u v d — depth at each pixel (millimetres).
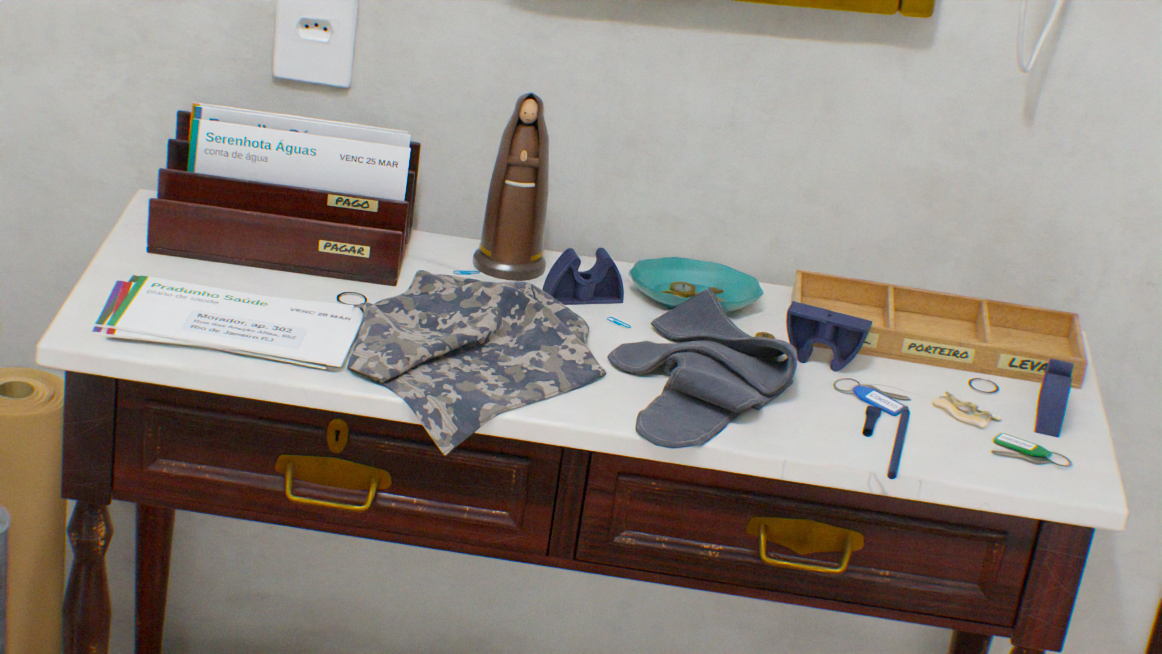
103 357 2127
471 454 2159
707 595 2643
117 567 2700
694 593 2643
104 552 2275
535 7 2350
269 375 2128
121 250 2317
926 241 2425
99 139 2460
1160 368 2465
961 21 2316
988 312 2392
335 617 2703
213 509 2225
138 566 2613
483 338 2211
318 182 2354
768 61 2353
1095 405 2277
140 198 2431
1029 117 2354
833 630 2648
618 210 2441
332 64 2388
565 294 2336
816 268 2450
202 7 2383
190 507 2226
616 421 2131
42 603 2520
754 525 2170
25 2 2398
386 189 2354
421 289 2298
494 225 2349
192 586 2702
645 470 2156
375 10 2367
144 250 2324
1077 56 2321
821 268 2449
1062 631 2193
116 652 2754
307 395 2125
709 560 2193
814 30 2334
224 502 2214
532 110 2303
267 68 2406
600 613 2667
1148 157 2361
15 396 2467
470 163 2433
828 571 2151
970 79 2342
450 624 2693
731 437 2131
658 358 2205
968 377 2297
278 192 2325
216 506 2223
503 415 2118
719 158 2405
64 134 2461
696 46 2353
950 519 2150
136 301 2199
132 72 2422
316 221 2294
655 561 2199
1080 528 2142
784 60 2351
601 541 2195
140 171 2472
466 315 2236
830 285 2398
